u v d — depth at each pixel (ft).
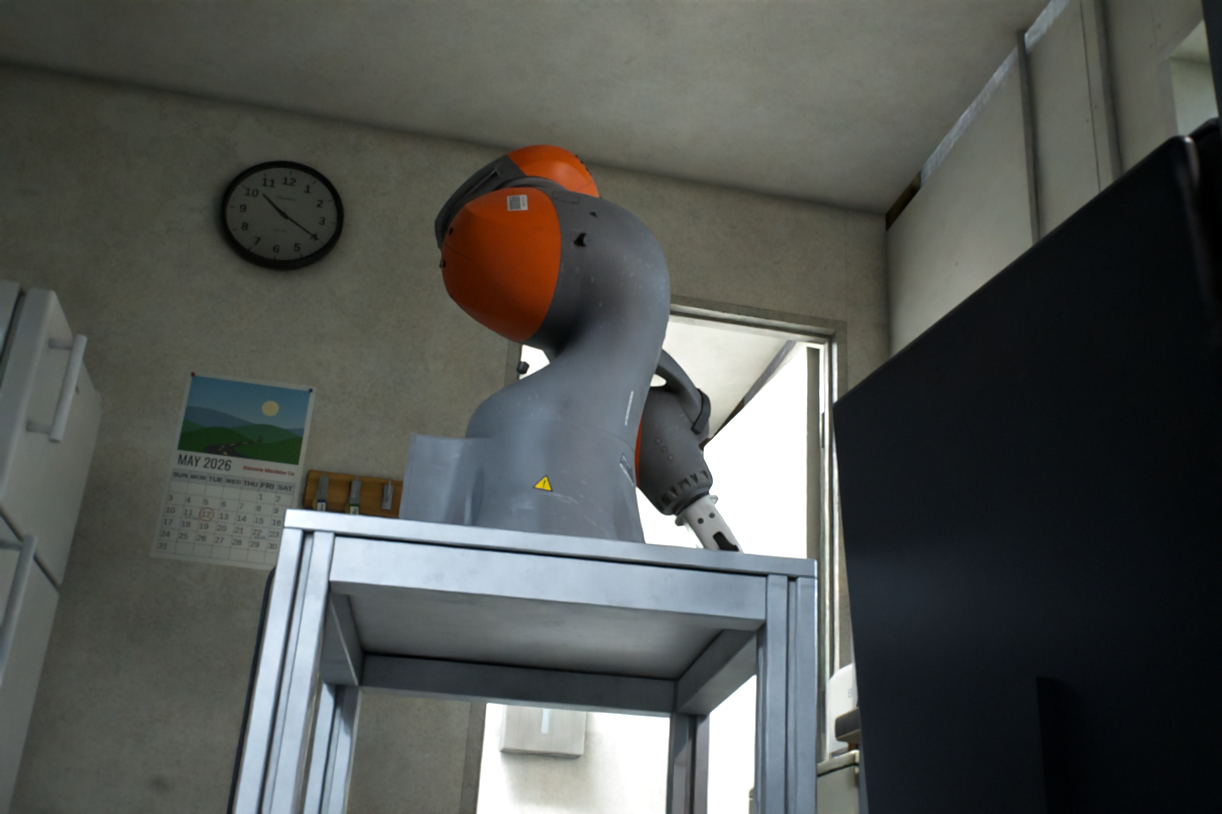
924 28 9.640
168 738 9.017
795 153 11.214
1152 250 2.224
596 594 3.279
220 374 10.083
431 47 10.189
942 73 10.106
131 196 10.489
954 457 2.756
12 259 10.078
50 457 8.096
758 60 10.095
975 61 9.951
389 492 9.943
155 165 10.638
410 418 10.281
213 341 10.175
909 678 2.845
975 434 2.689
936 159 12.116
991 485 2.616
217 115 10.933
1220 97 0.926
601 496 3.907
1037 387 2.500
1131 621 2.187
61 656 9.070
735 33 9.819
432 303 10.700
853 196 11.779
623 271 4.273
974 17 9.498
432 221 10.988
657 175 11.650
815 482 11.234
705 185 11.719
